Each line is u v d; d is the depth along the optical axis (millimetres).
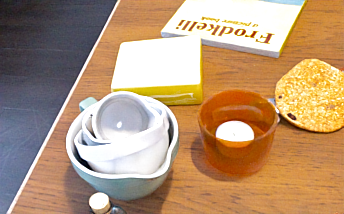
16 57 2035
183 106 554
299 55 583
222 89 563
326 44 589
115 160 406
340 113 488
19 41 2129
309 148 473
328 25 617
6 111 1769
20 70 1955
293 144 481
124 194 428
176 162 492
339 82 503
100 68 640
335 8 642
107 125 463
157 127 397
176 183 472
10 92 1854
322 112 490
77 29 2112
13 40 2145
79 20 2168
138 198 444
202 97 547
